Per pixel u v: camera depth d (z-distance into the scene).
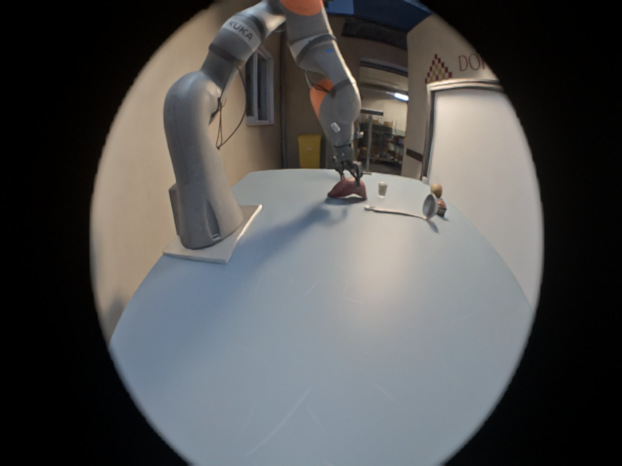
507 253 0.343
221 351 0.223
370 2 1.641
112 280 0.323
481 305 0.258
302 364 0.222
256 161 2.144
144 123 0.420
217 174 0.404
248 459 0.102
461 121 0.543
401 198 0.739
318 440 0.136
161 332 0.216
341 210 0.613
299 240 0.468
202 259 0.387
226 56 0.247
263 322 0.276
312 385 0.198
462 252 0.419
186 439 0.089
